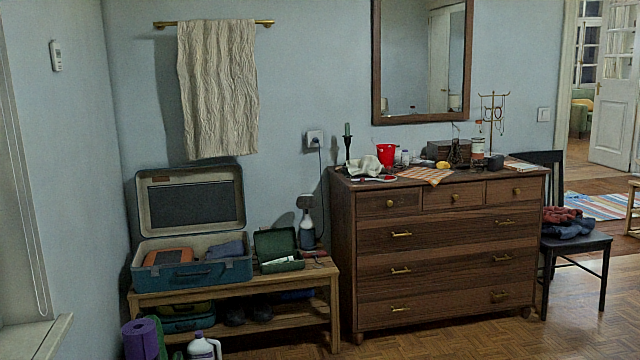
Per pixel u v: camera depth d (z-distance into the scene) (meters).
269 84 2.597
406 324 2.561
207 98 2.387
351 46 2.644
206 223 2.616
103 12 2.347
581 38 9.895
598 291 3.024
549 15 2.851
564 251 2.647
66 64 1.717
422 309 2.557
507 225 2.551
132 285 2.273
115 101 2.452
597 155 6.438
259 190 2.719
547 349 2.448
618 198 4.904
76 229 1.684
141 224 2.508
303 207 2.555
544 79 2.941
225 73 2.403
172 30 2.433
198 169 2.595
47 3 1.559
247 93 2.435
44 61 1.493
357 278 2.432
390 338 2.595
